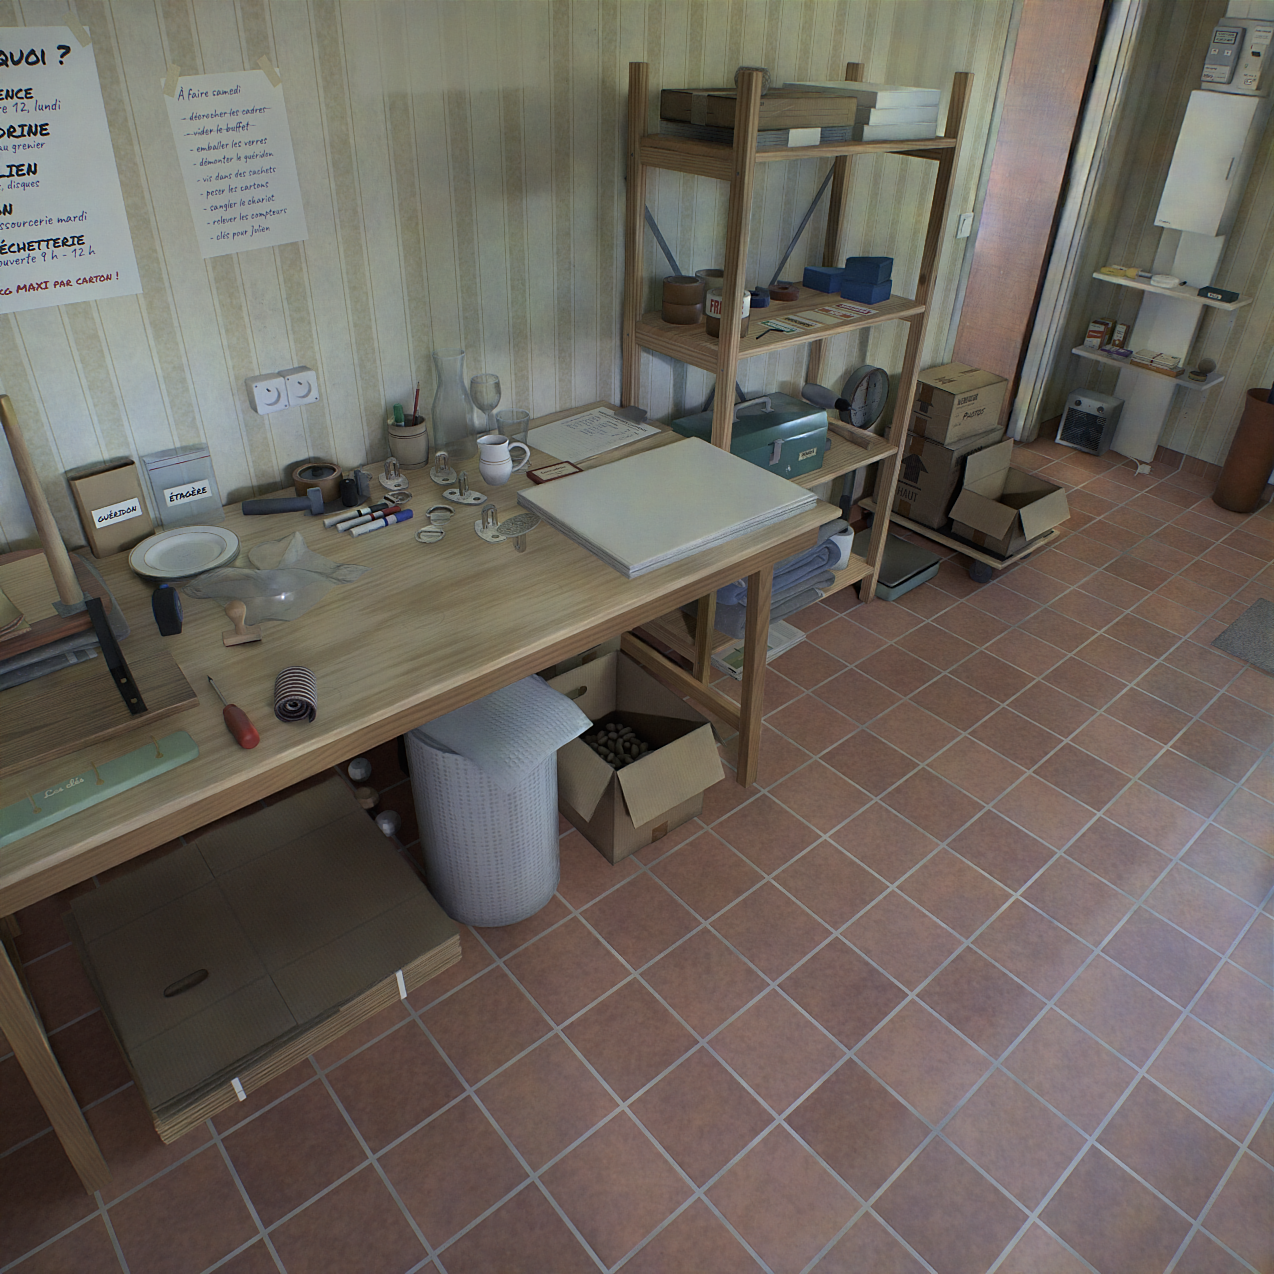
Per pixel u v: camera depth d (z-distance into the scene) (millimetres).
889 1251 1449
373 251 1860
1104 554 3393
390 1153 1563
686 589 1751
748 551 1775
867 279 2459
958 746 2483
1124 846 2191
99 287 1564
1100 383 4213
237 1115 1607
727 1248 1451
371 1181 1523
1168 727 2567
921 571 3224
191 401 1759
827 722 2555
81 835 1134
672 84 2136
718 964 1902
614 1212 1494
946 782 2366
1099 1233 1469
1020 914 2020
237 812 2219
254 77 1569
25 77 1358
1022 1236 1467
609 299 2310
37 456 1621
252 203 1665
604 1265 1427
